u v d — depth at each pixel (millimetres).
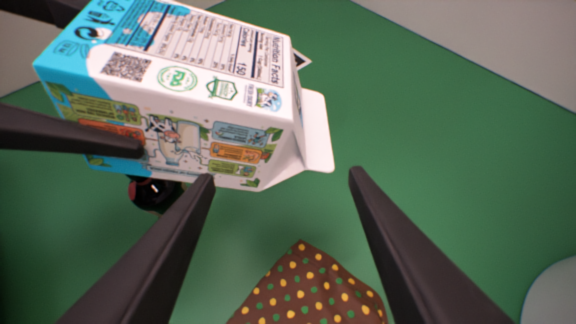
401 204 354
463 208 344
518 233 322
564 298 232
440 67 493
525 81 442
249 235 348
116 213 382
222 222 361
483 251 314
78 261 348
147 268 56
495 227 328
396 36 556
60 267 345
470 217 337
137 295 50
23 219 389
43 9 122
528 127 404
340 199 365
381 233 63
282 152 113
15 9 122
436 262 52
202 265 332
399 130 421
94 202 395
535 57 413
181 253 67
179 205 77
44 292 329
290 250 330
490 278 298
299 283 309
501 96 443
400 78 486
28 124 86
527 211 335
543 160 372
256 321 292
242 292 311
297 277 313
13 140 88
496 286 293
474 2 439
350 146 412
